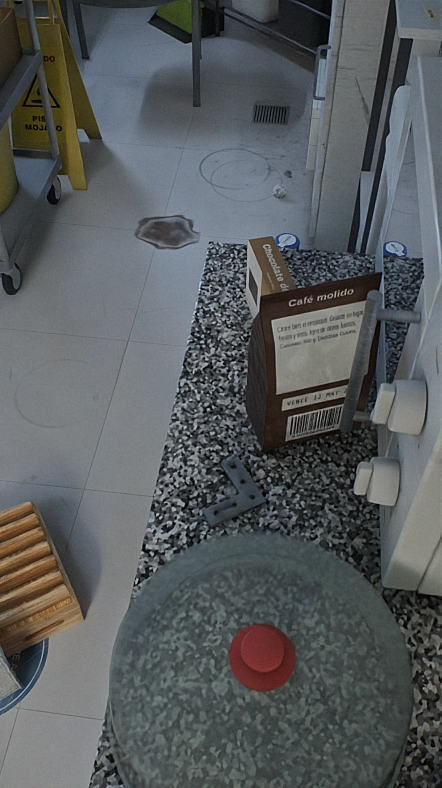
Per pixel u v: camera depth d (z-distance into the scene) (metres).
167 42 3.350
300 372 0.664
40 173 2.391
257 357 0.674
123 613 1.574
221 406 0.782
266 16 3.163
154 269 2.320
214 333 0.855
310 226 2.282
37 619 1.477
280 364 0.652
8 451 1.852
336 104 1.974
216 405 0.783
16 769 1.373
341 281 0.627
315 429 0.735
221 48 3.314
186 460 0.736
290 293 0.620
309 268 0.932
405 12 1.161
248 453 0.742
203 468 0.729
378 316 0.573
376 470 0.588
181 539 0.677
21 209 2.264
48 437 1.881
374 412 0.535
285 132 2.854
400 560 0.590
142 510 1.740
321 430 0.740
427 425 0.504
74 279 2.284
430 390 0.505
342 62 1.887
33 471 1.812
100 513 1.735
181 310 2.197
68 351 2.082
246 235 2.436
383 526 0.647
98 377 2.018
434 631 0.622
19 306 2.201
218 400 0.788
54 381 2.007
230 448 0.746
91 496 1.765
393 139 1.101
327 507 0.701
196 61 2.869
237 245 0.962
